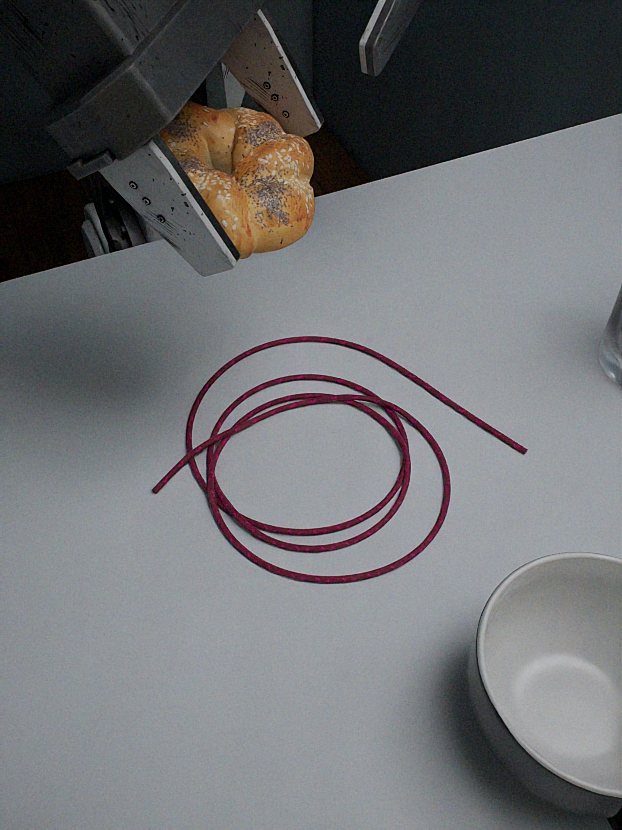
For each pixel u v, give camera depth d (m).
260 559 0.418
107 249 0.786
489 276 0.564
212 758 0.359
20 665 0.386
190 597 0.409
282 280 0.562
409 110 1.699
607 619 0.374
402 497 0.442
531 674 0.374
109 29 0.271
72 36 0.274
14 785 0.352
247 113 0.369
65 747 0.362
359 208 0.614
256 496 0.447
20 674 0.383
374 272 0.567
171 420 0.482
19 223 1.886
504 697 0.365
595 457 0.464
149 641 0.394
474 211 0.611
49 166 2.000
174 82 0.287
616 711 0.363
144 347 0.521
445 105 1.561
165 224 0.322
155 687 0.379
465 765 0.357
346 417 0.483
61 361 0.513
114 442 0.472
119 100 0.277
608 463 0.461
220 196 0.333
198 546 0.427
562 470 0.458
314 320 0.536
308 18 2.002
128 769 0.356
